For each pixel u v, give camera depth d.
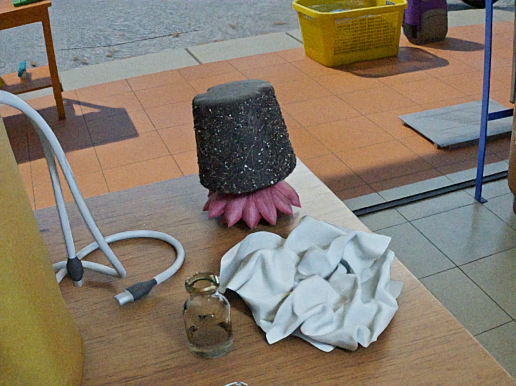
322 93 3.395
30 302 0.409
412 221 2.285
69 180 0.484
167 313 0.562
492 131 2.823
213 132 0.627
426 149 2.766
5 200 0.392
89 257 0.644
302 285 0.531
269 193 0.667
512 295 1.883
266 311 0.538
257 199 0.662
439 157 2.694
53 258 0.646
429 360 0.489
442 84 3.433
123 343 0.531
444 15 4.019
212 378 0.491
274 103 0.637
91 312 0.568
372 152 2.770
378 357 0.498
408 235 2.211
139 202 0.734
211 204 0.671
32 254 0.425
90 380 0.493
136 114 3.317
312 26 3.710
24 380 0.410
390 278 0.584
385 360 0.494
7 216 0.392
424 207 2.360
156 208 0.720
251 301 0.540
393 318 0.537
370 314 0.524
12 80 3.371
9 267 0.387
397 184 2.519
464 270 2.015
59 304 0.465
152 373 0.498
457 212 2.314
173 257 0.636
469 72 3.587
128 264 0.630
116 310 0.569
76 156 2.934
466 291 1.923
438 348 0.500
